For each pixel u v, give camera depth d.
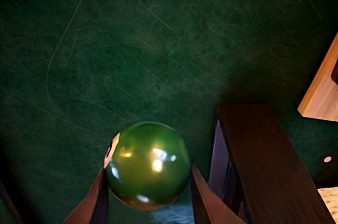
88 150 0.331
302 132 0.346
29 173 0.348
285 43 0.267
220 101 0.304
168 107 0.302
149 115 0.306
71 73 0.266
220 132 0.317
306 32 0.262
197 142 0.338
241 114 0.290
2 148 0.317
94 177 0.362
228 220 0.125
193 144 0.340
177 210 0.426
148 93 0.289
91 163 0.345
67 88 0.276
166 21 0.244
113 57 0.260
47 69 0.260
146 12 0.237
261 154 0.239
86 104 0.290
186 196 0.405
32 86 0.270
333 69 0.271
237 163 0.228
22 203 0.387
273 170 0.223
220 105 0.304
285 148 0.247
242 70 0.282
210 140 0.338
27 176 0.351
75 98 0.284
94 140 0.322
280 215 0.186
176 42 0.257
